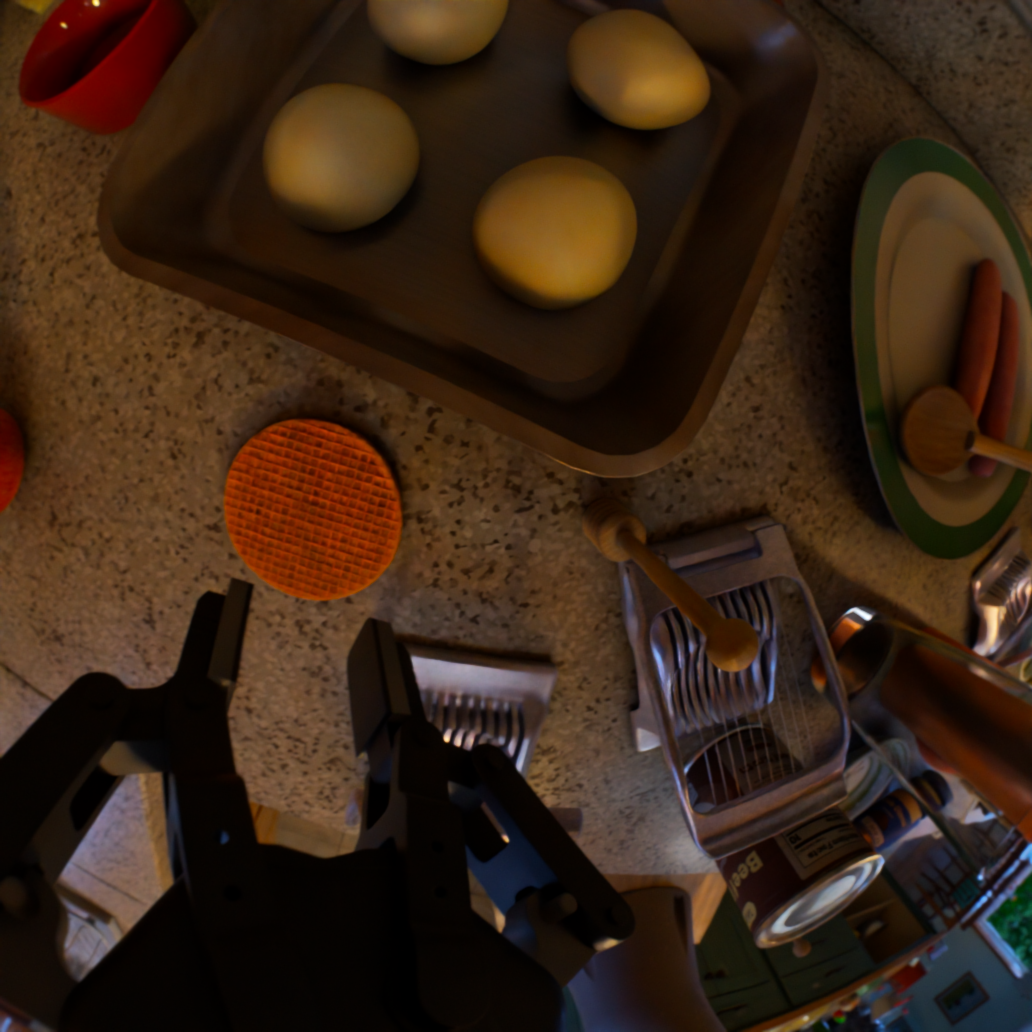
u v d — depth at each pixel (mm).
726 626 89
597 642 206
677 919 453
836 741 250
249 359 163
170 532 176
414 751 91
